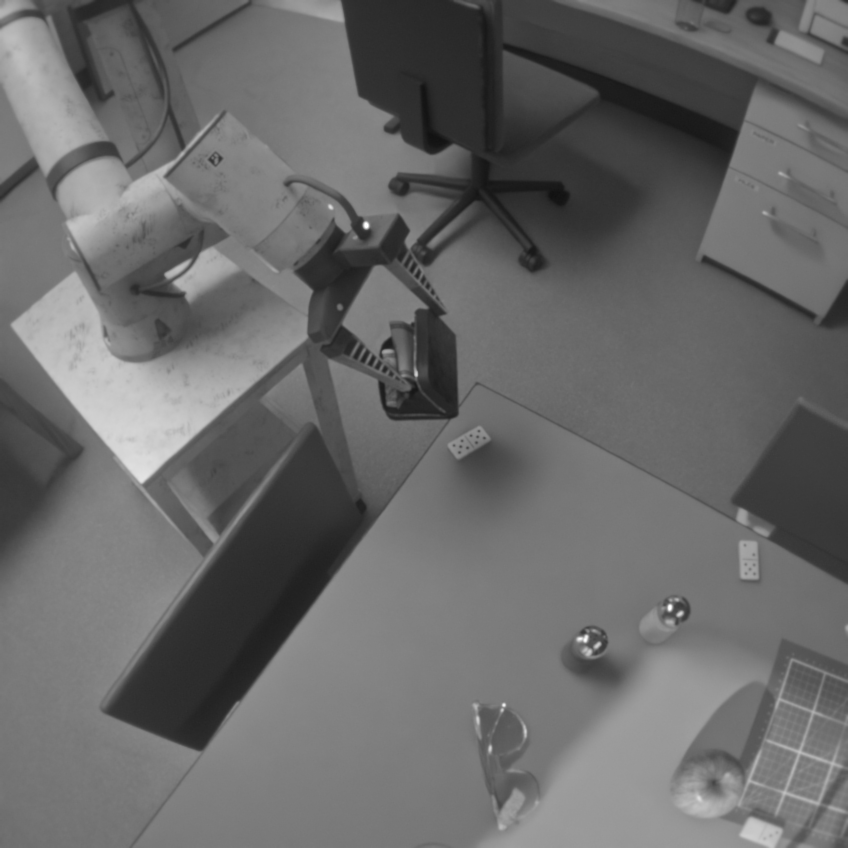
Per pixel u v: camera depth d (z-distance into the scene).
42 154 0.587
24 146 2.177
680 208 2.080
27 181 2.291
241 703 0.687
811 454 0.821
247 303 1.051
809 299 1.768
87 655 1.410
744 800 0.606
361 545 0.777
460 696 0.689
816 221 1.565
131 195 0.596
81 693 1.364
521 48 2.422
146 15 0.705
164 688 0.692
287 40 2.691
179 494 1.351
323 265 0.601
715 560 0.753
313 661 0.711
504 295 1.897
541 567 0.759
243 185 0.539
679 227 2.035
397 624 0.730
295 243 0.575
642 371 1.762
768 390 1.725
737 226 1.748
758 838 0.575
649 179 2.152
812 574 0.735
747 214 1.696
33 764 1.268
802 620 0.708
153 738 1.319
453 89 1.376
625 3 1.438
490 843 0.607
